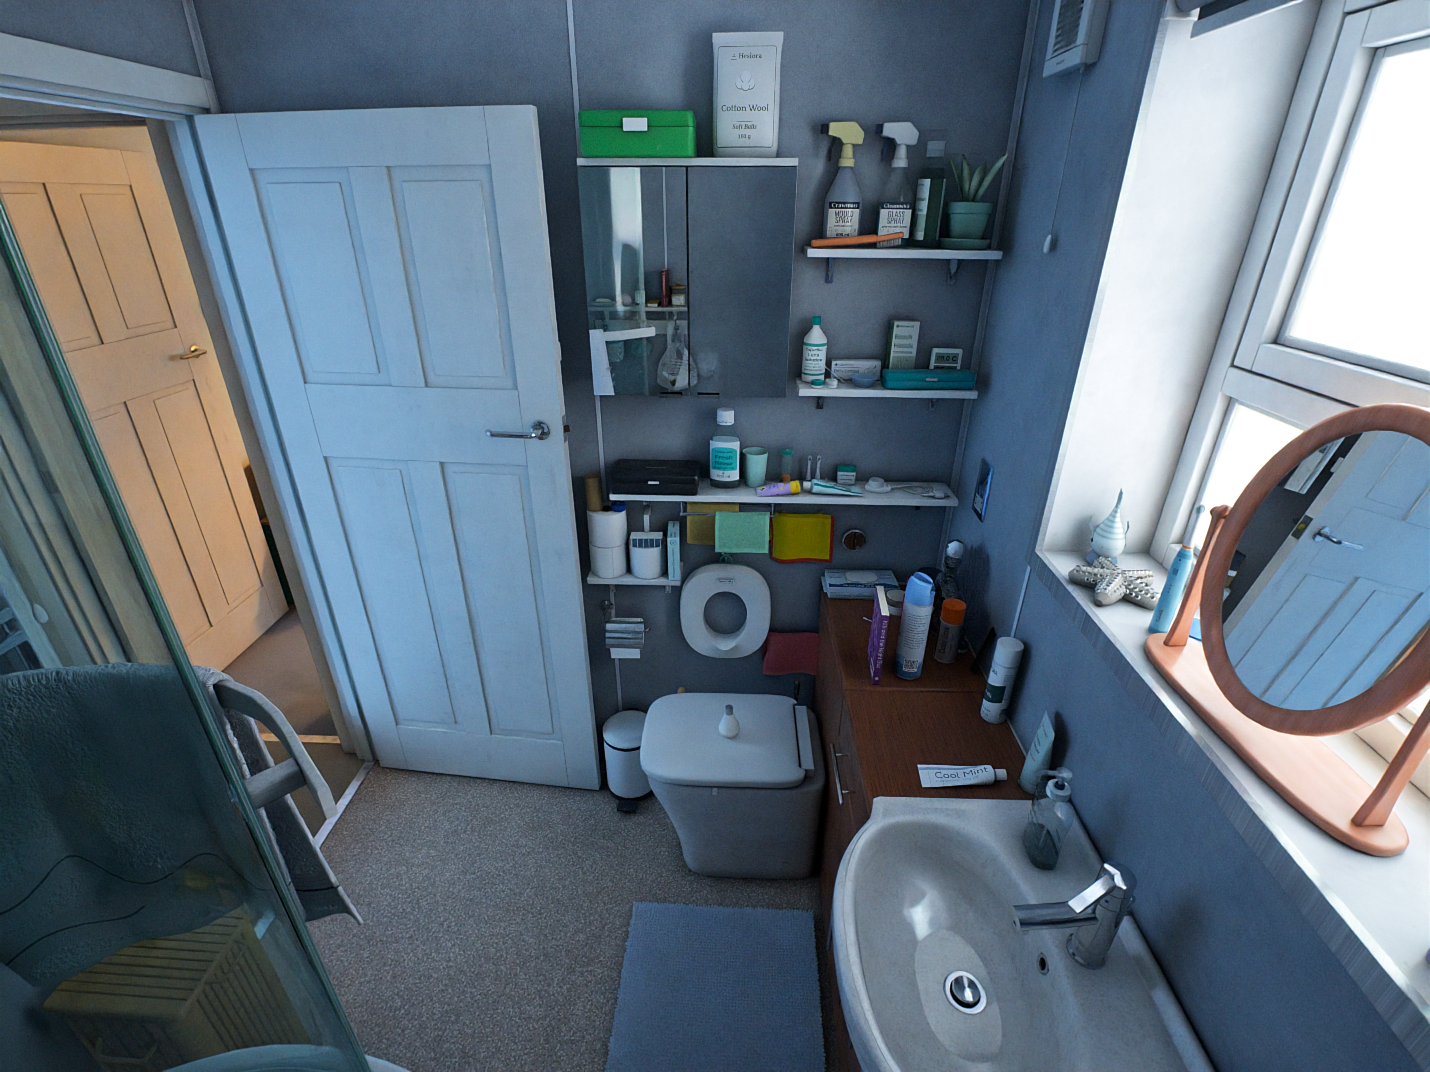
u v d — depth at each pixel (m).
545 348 1.604
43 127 1.579
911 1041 0.955
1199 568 0.981
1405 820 0.759
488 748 2.232
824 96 1.477
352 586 1.999
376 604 2.023
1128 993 0.916
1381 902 0.667
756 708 1.999
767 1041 1.565
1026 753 1.386
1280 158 1.027
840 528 1.950
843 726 1.575
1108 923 0.906
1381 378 0.863
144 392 2.410
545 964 1.737
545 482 1.764
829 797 1.795
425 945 1.779
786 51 1.442
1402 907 0.662
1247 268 1.096
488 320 1.595
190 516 2.644
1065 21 1.192
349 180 1.495
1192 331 1.166
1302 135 0.986
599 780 2.257
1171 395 1.217
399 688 2.166
